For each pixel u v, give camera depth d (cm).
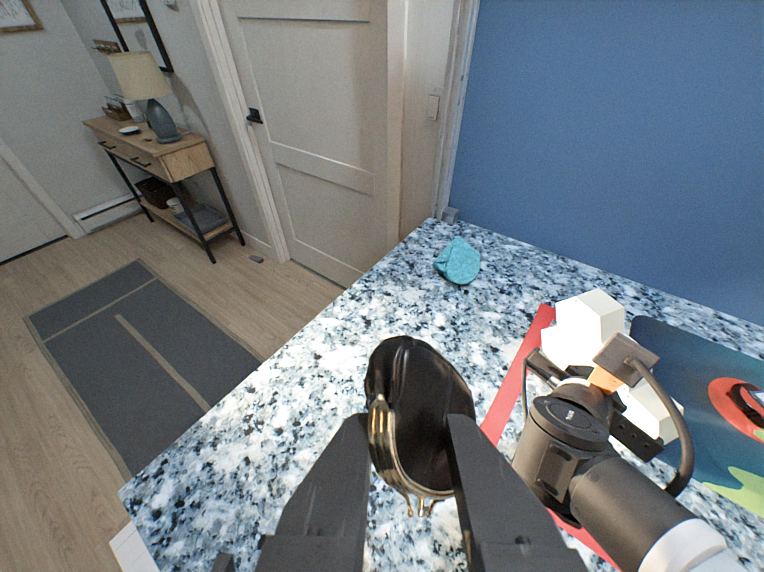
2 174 211.0
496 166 78.3
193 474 46.4
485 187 83.3
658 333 62.4
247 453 48.3
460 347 61.4
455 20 62.7
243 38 130.1
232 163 181.8
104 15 173.1
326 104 124.2
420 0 77.9
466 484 13.8
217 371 158.1
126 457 129.8
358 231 158.9
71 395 150.8
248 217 210.8
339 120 124.9
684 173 57.5
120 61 142.3
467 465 14.7
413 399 17.0
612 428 34.2
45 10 192.2
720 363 57.3
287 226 198.6
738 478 44.1
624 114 58.0
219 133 171.4
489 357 59.6
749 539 39.6
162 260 225.5
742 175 53.1
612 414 32.9
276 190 181.8
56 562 106.6
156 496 44.5
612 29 52.9
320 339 63.6
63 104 214.0
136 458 129.4
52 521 115.0
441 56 82.3
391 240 134.0
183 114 183.4
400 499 43.5
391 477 15.7
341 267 187.5
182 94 171.3
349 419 17.8
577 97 60.8
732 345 60.3
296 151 150.6
